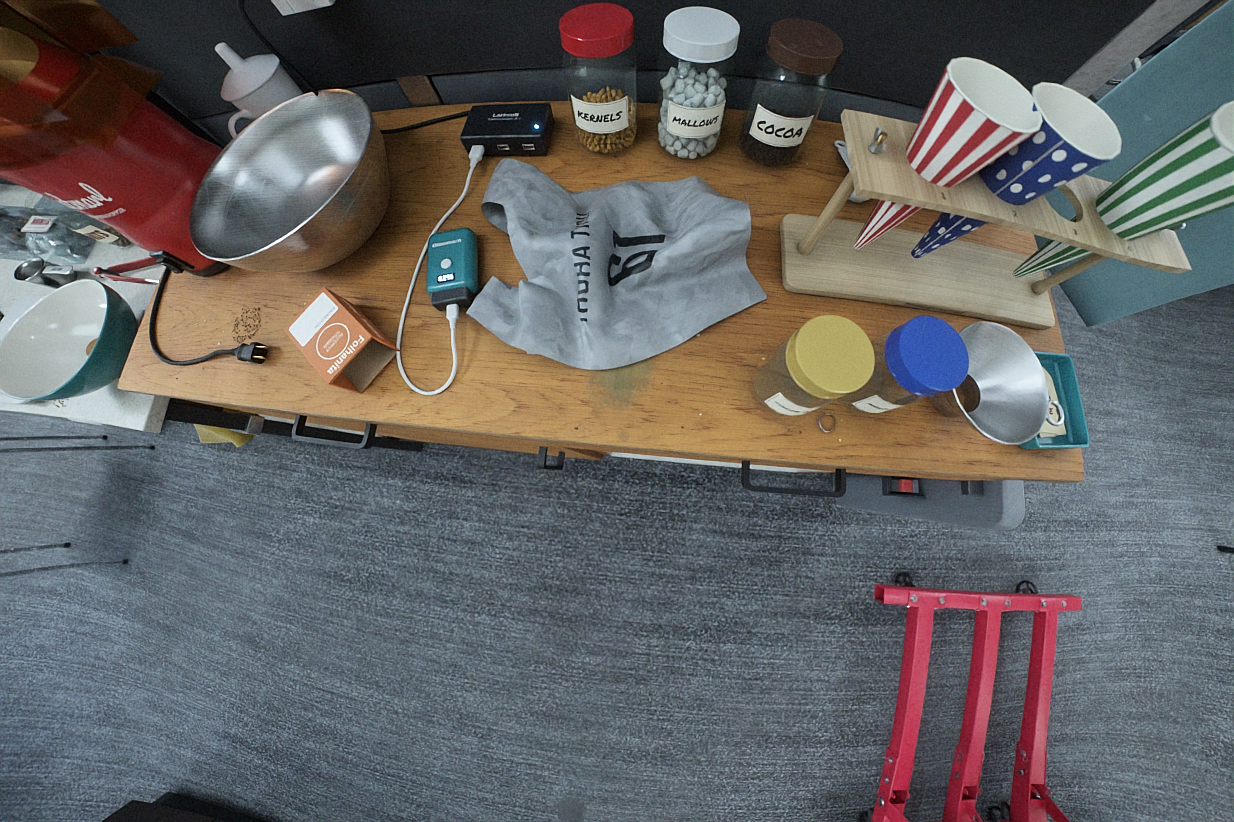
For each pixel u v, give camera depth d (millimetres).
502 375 326
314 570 1056
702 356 325
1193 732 839
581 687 969
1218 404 1087
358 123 331
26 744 923
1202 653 886
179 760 900
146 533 1088
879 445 302
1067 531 1009
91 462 1163
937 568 1010
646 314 329
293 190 360
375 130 292
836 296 330
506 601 1029
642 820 873
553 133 394
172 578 1048
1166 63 394
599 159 382
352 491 1114
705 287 337
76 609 1021
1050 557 994
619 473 1108
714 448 306
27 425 1215
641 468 1109
